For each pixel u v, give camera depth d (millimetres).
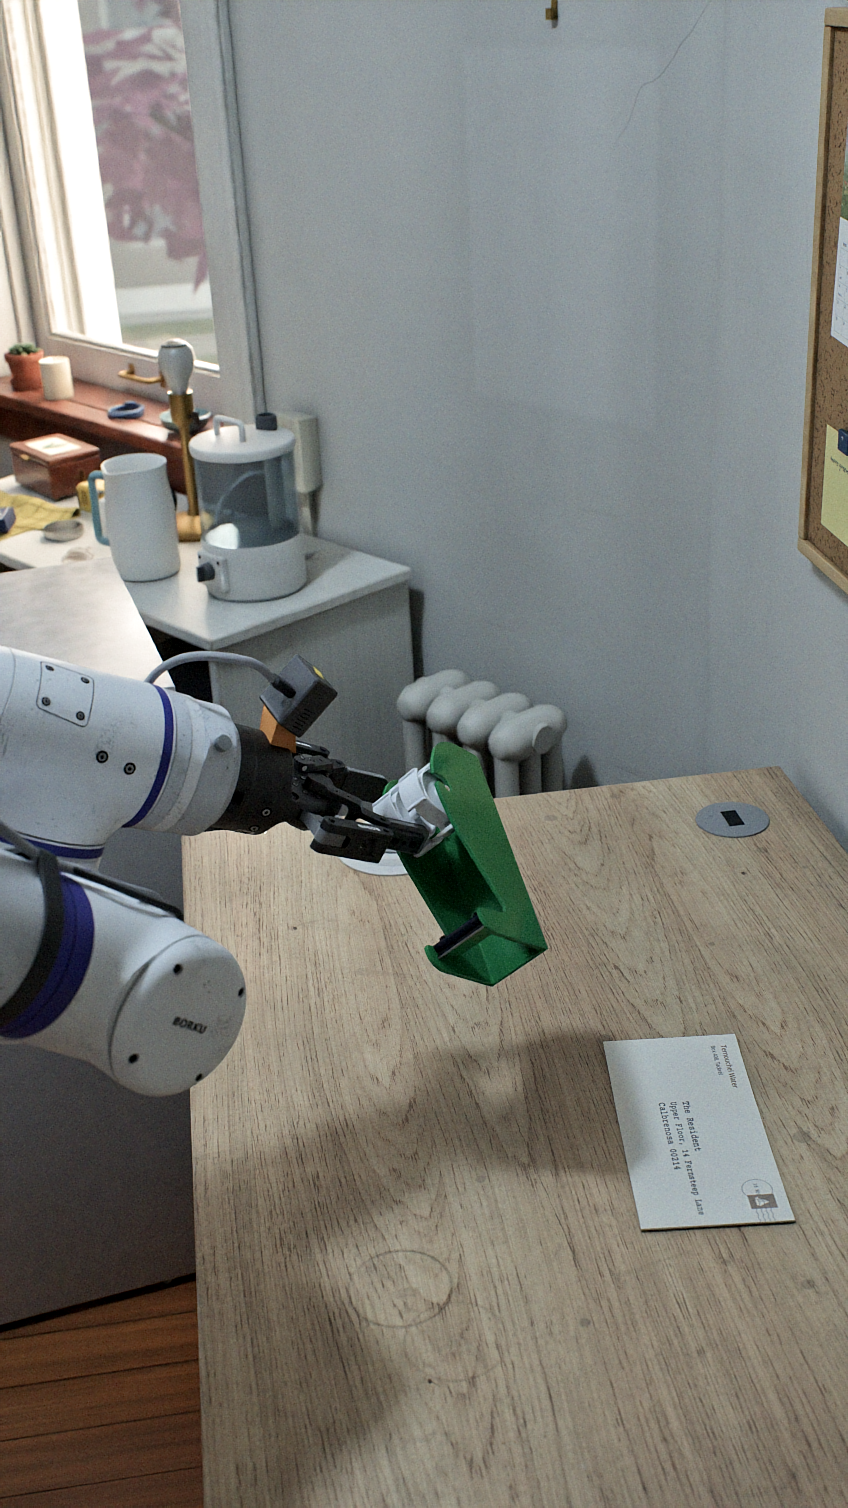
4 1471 1935
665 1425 1025
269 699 1158
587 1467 999
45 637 1993
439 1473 1001
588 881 1618
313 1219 1207
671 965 1480
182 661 1114
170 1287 2190
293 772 1157
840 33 1456
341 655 2428
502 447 2273
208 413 2844
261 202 2482
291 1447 1024
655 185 1934
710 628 2095
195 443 2309
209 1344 1103
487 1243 1176
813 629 1728
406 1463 1009
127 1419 1995
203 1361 1090
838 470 1569
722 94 1825
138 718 1076
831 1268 1137
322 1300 1134
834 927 1522
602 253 2027
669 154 1904
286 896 1622
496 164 2107
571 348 2118
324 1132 1295
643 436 2077
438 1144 1275
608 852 1667
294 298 2501
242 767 1130
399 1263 1162
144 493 2403
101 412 2996
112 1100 2037
